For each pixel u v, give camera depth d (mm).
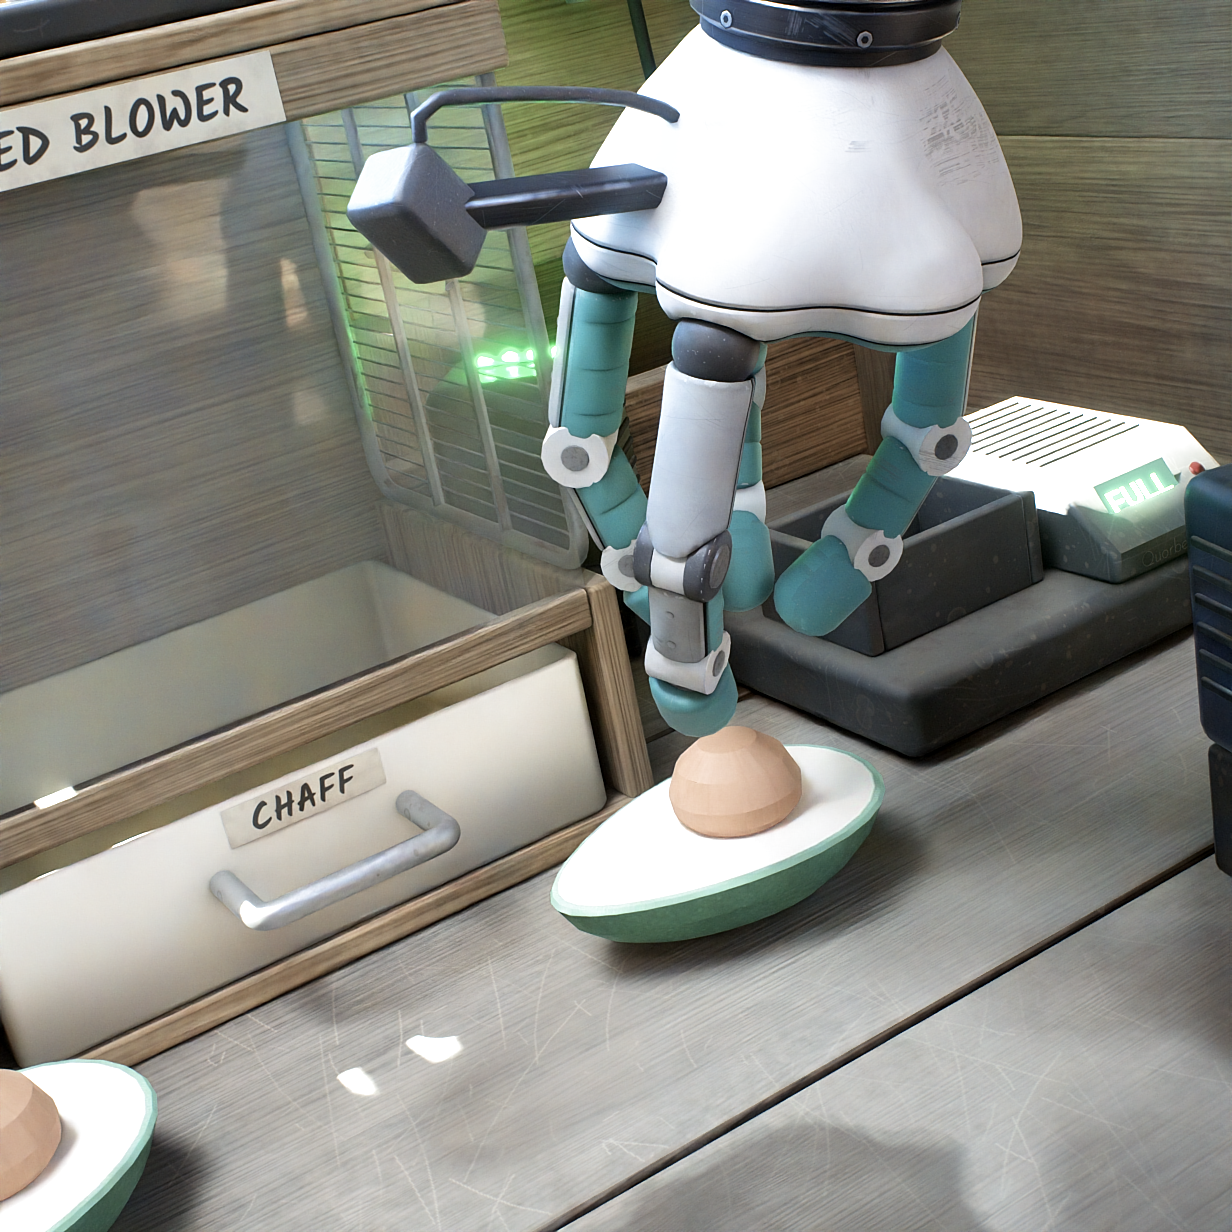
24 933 508
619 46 836
